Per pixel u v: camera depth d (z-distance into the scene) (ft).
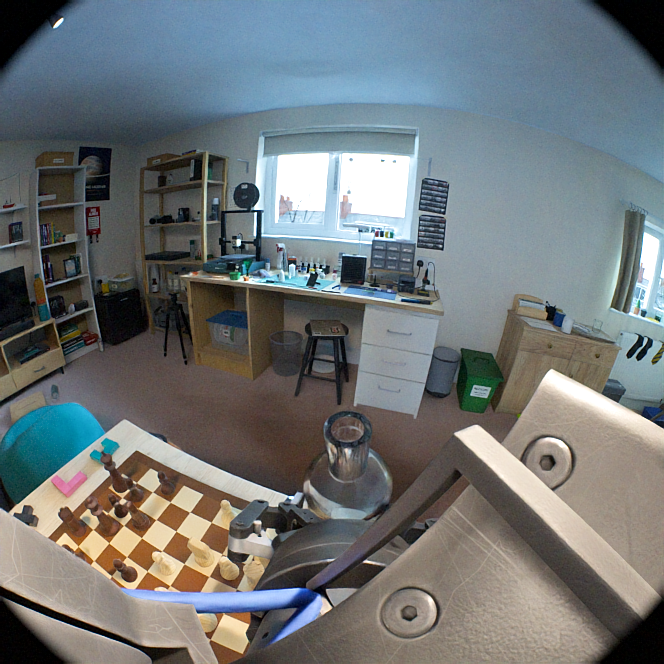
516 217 5.450
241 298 8.413
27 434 2.145
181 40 2.424
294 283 5.775
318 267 6.949
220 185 7.260
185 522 1.061
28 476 1.936
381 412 5.992
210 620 0.625
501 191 5.354
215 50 2.951
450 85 3.882
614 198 4.255
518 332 5.404
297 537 0.336
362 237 7.272
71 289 6.668
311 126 6.090
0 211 3.341
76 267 6.229
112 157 6.784
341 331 5.953
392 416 5.874
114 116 4.566
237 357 6.904
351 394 6.585
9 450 1.906
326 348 8.094
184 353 7.068
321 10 2.144
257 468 4.305
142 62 2.704
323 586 0.168
